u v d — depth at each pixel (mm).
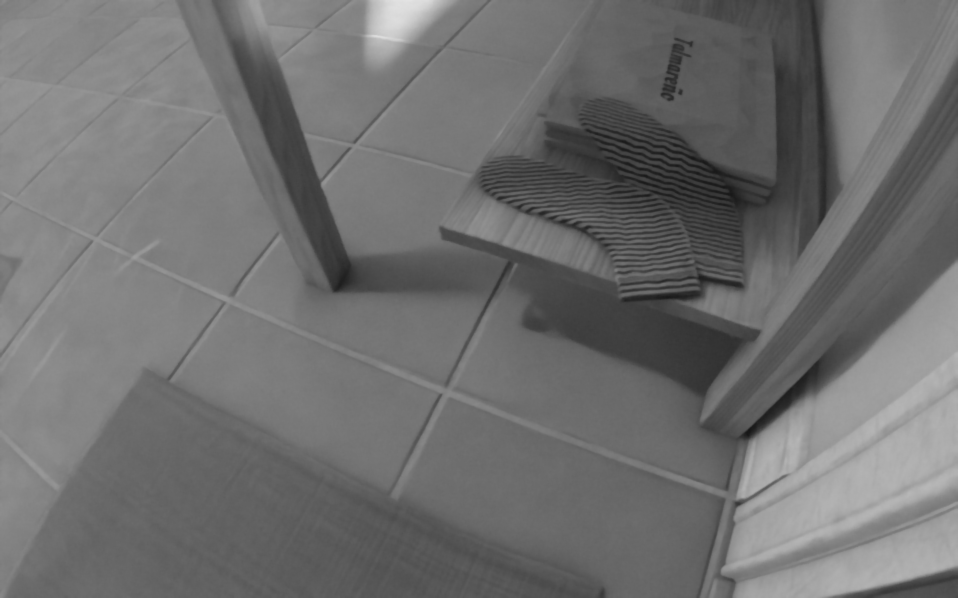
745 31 587
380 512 475
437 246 660
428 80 866
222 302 626
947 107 187
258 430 522
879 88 435
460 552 454
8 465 504
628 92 508
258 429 534
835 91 594
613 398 542
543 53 905
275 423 537
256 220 700
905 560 211
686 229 447
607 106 483
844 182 491
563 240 452
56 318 623
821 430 379
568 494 490
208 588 437
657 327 586
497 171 491
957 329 233
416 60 905
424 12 1014
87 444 522
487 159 511
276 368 573
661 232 443
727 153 455
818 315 329
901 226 247
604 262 438
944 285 258
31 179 803
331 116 822
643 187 469
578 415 534
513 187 479
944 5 180
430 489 497
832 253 286
